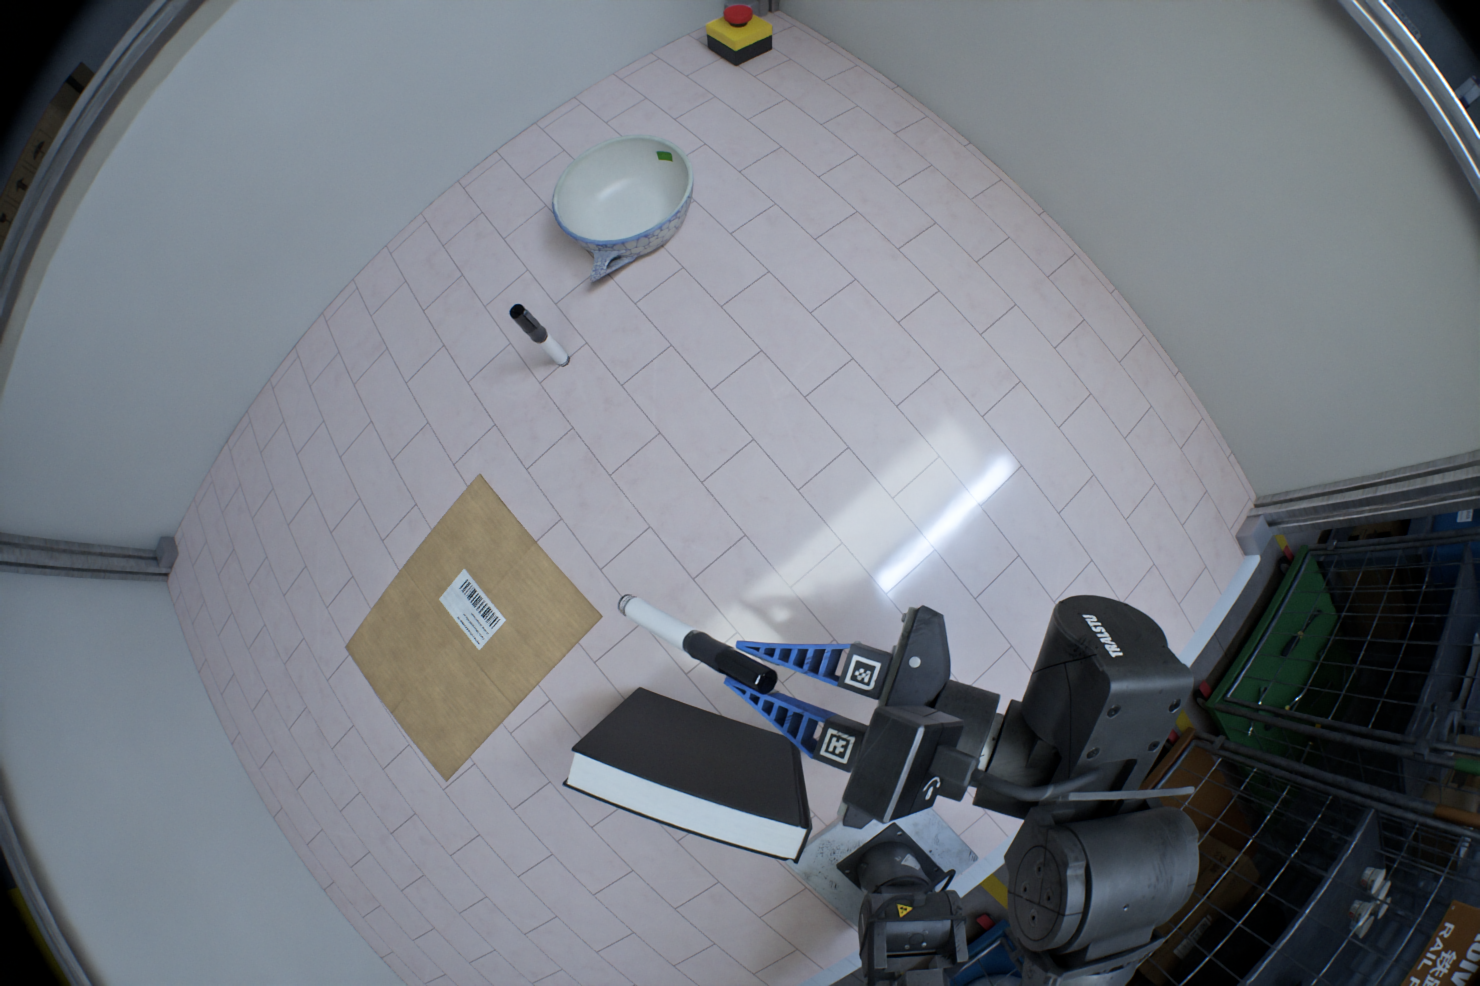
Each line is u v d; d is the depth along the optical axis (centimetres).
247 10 17.4
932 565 57.7
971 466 58.7
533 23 47.4
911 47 55.6
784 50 64.9
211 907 30.4
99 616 37.1
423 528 58.1
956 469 58.7
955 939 36.7
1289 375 42.6
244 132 29.5
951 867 53.0
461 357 60.1
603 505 58.3
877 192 62.1
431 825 54.5
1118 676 18.3
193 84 18.7
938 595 57.4
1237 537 57.2
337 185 47.0
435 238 61.9
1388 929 42.7
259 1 17.7
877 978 35.7
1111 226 54.1
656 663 56.8
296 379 60.2
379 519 58.2
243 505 58.4
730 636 57.0
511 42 48.1
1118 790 20.2
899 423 59.1
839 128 63.1
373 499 58.4
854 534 58.0
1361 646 132.5
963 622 57.1
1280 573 147.9
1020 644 56.8
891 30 55.2
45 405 20.8
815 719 29.5
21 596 19.5
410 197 58.6
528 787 55.3
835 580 57.6
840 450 58.9
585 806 55.1
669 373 59.7
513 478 58.6
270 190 38.7
